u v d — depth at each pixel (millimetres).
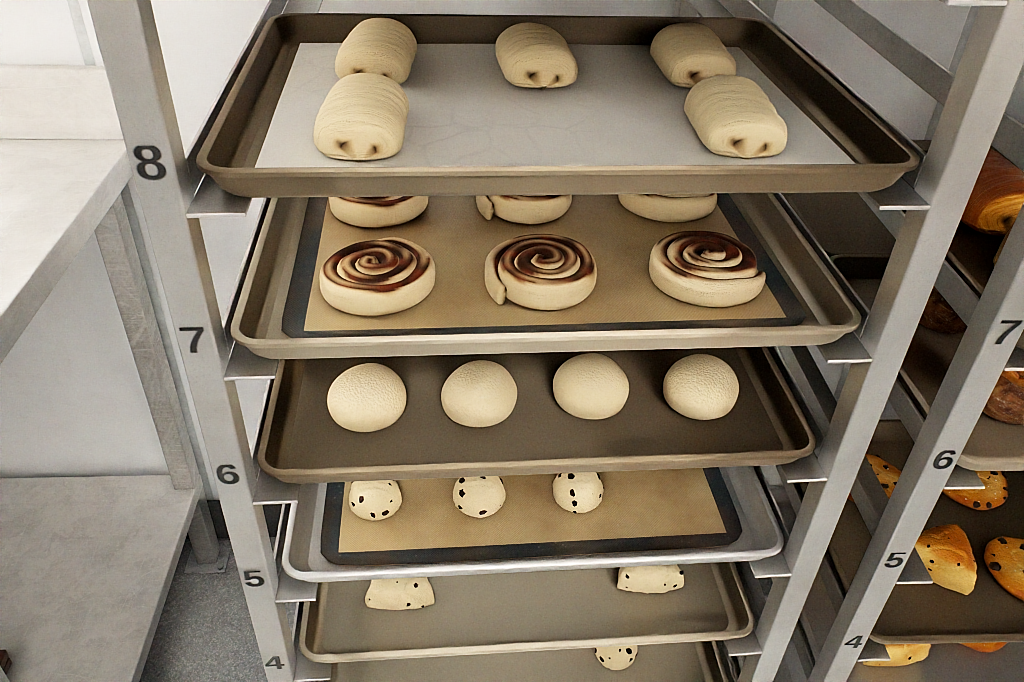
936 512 998
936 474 675
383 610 863
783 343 612
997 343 593
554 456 694
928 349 834
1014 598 901
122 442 1540
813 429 713
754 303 656
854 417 647
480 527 791
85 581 1355
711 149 567
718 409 721
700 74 667
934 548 899
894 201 538
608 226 750
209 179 531
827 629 1009
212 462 617
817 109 650
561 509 812
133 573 1371
